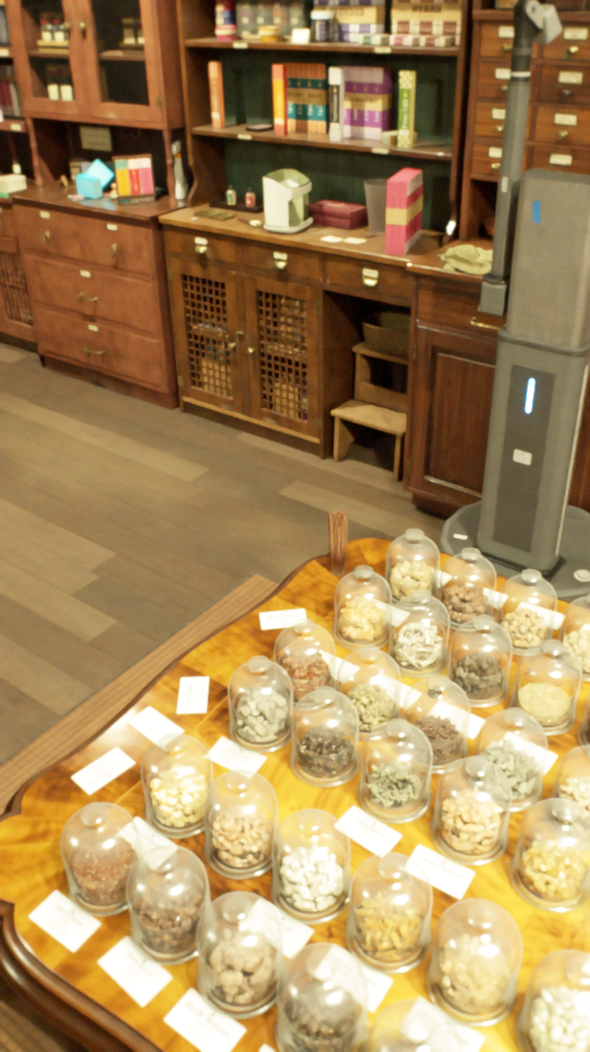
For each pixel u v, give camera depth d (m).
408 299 2.969
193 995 0.925
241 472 3.467
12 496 3.349
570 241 1.984
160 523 3.163
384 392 3.408
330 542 1.527
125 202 3.664
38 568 2.942
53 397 4.117
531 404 2.208
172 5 3.254
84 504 3.287
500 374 2.228
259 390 3.584
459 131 2.793
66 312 4.087
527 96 1.970
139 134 3.853
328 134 3.239
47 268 4.026
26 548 3.046
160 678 1.350
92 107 3.609
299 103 3.252
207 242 3.396
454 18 2.757
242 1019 0.904
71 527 3.154
